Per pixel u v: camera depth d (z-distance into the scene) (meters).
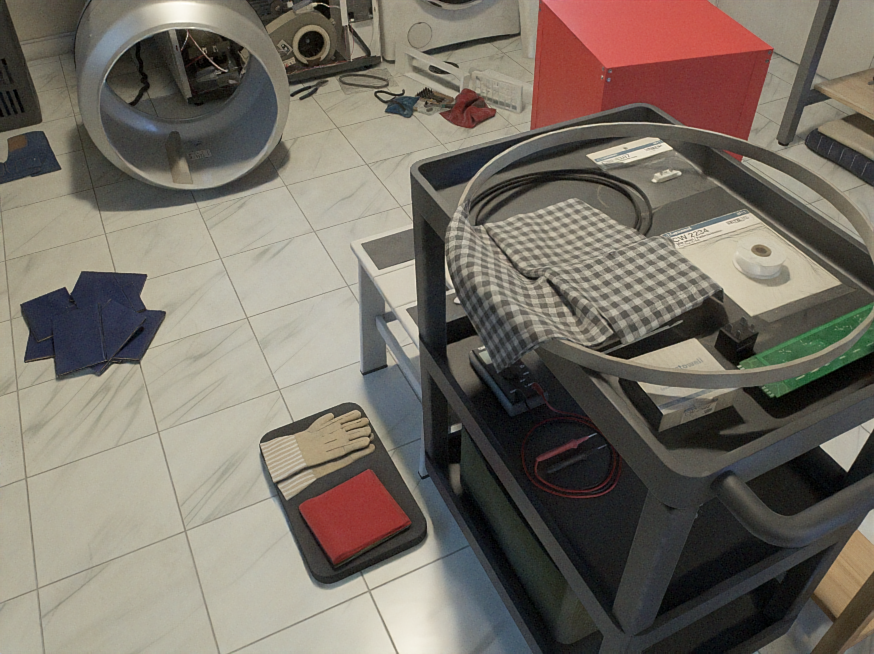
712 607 0.972
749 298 0.924
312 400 1.874
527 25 3.242
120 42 2.141
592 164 1.162
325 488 1.641
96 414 1.850
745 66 1.707
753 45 1.704
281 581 1.517
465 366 1.308
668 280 0.886
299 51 3.203
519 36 3.518
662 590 0.853
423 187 1.046
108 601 1.490
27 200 2.562
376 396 1.880
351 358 1.979
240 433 1.800
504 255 0.984
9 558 1.562
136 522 1.623
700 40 1.728
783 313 0.905
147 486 1.691
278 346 2.017
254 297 2.167
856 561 1.389
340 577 1.505
